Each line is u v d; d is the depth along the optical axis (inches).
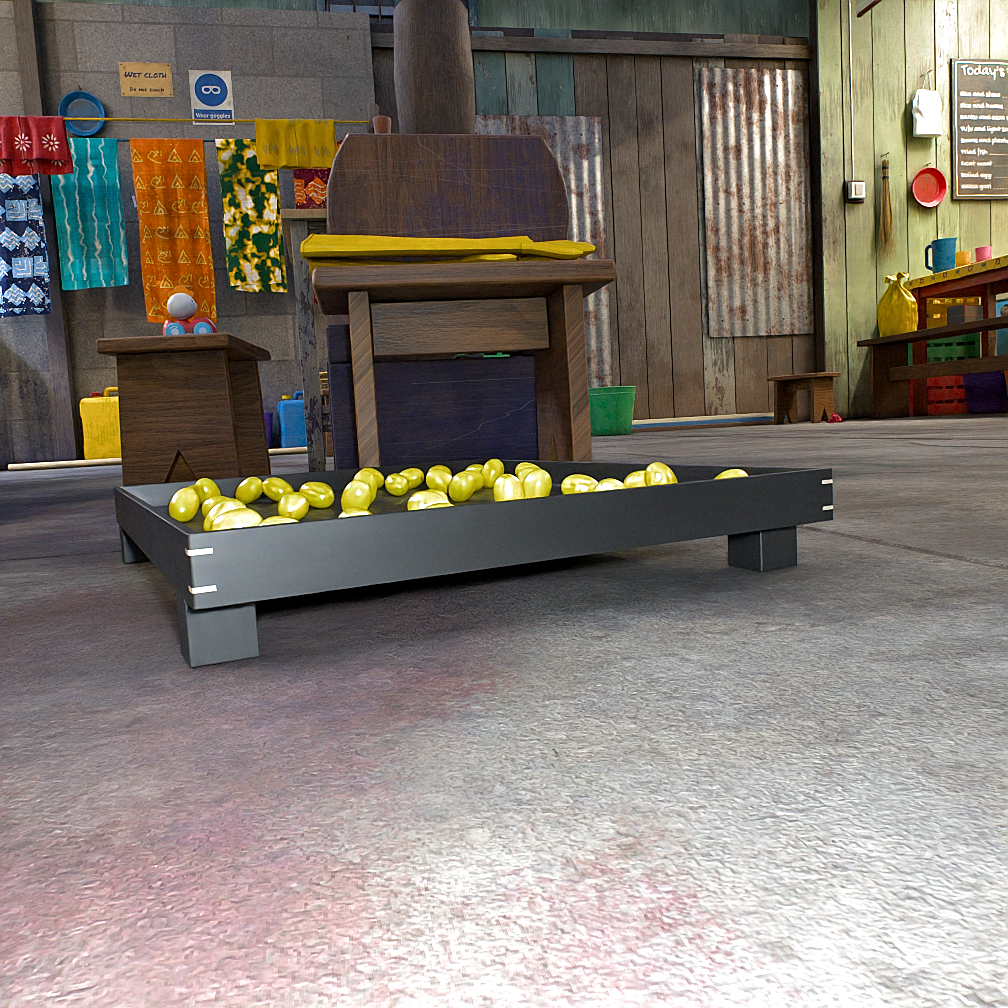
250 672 13.78
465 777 9.20
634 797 8.49
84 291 167.84
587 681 12.32
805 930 6.18
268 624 17.22
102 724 11.63
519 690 12.08
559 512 15.87
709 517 17.48
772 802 8.22
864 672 12.02
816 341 202.69
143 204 160.95
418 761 9.72
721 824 7.84
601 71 187.93
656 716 10.73
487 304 39.26
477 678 12.76
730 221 195.61
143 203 160.94
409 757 9.85
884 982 5.58
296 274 81.73
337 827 8.21
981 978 5.57
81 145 158.31
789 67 196.20
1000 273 163.87
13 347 166.15
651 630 15.02
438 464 33.70
